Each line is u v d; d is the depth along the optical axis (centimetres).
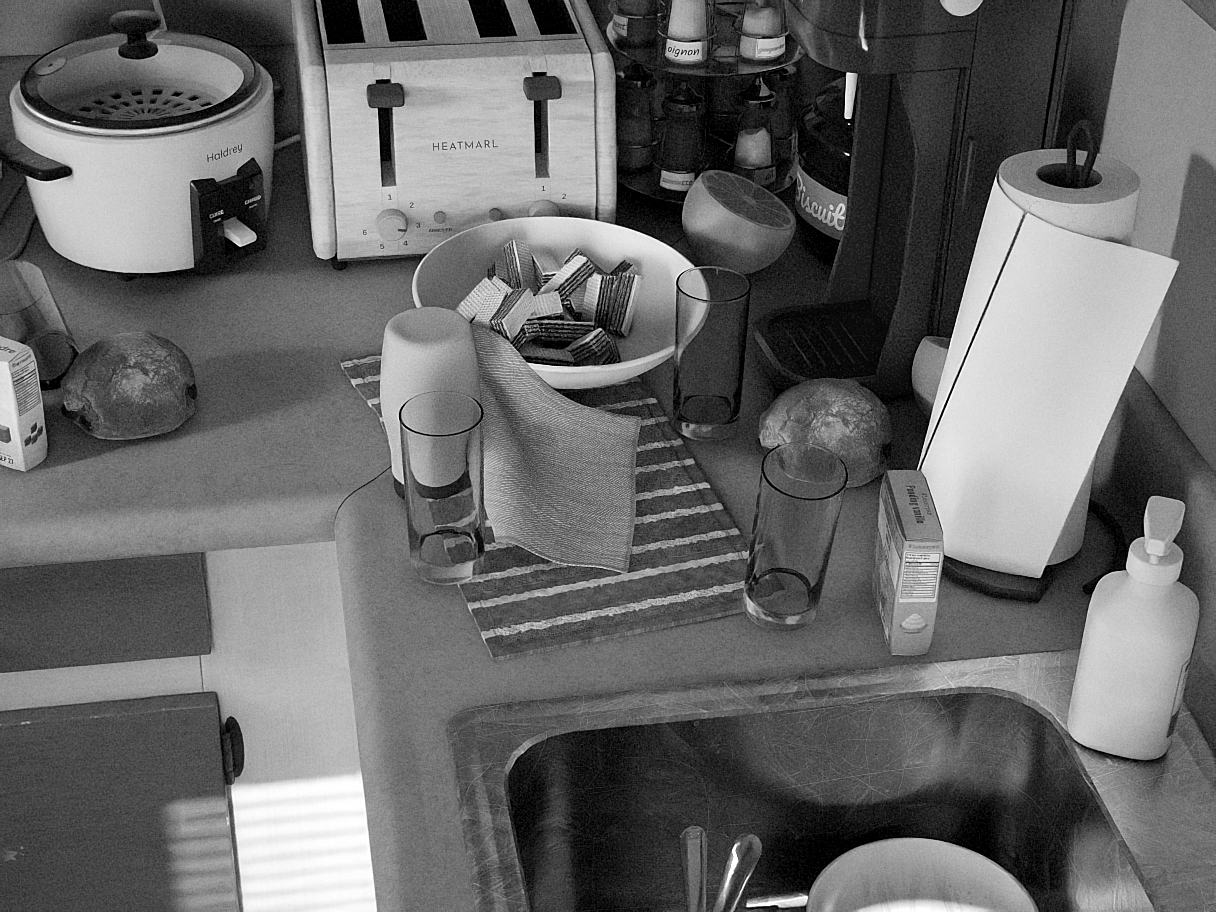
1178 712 129.1
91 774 166.6
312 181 175.2
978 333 138.3
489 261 173.8
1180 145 144.4
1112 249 133.4
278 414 162.0
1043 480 141.1
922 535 134.0
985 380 139.0
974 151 153.5
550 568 145.4
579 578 144.5
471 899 119.2
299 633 164.9
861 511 152.9
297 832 176.5
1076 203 131.7
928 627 137.4
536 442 157.4
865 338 169.8
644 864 138.4
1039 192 133.0
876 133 165.7
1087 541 150.4
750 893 141.2
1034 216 132.9
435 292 168.2
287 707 168.8
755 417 163.4
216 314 174.8
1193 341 144.8
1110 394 138.0
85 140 168.5
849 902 137.7
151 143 168.6
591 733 132.0
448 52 176.0
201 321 173.8
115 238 173.7
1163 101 146.6
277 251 184.5
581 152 178.0
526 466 151.3
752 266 179.5
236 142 173.1
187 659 164.4
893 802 139.5
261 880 178.8
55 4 196.4
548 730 131.2
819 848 140.4
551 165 178.0
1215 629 140.4
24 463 153.8
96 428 157.5
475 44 177.6
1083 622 142.4
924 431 162.3
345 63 173.5
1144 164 150.5
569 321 165.9
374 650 137.7
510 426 153.0
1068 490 140.8
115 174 169.8
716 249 178.1
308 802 174.8
